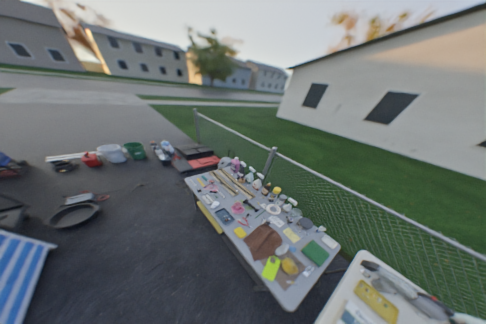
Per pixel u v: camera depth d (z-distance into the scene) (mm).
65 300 1068
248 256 914
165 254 1419
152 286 1199
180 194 2137
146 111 5858
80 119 4200
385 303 790
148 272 1277
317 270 894
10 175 2012
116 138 3444
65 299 1073
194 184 1437
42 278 1156
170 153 2950
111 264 1293
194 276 1294
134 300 1114
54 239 1409
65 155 2438
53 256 1290
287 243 1024
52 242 1384
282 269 873
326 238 1095
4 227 1221
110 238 1482
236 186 1497
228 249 1537
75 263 1267
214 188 1425
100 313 1035
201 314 1095
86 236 1470
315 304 1232
